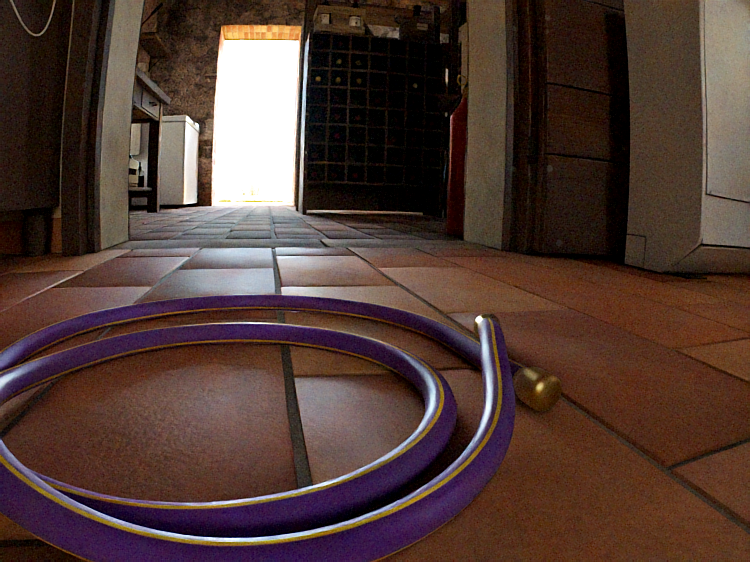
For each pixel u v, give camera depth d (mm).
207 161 4898
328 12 2641
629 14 804
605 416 239
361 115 2929
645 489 168
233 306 448
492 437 188
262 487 174
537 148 982
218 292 539
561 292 603
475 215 1252
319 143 2751
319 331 345
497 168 1118
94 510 117
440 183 2953
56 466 165
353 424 234
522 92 1003
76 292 504
